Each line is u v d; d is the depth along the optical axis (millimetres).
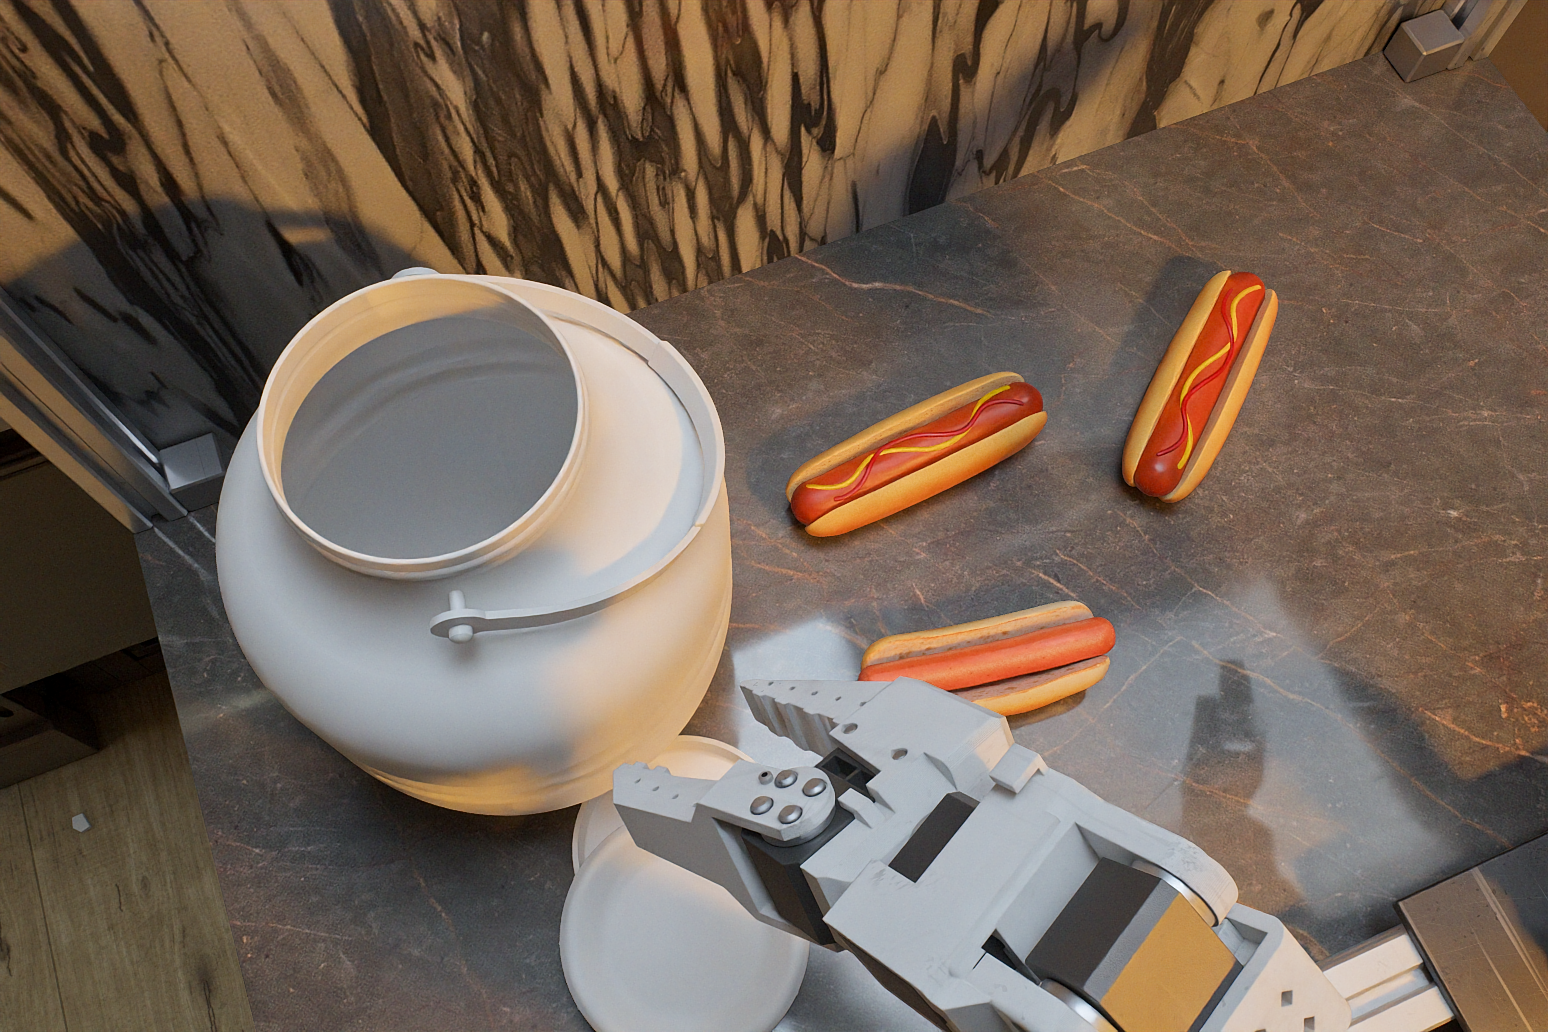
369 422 606
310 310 650
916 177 757
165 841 1338
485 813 574
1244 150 808
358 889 640
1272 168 803
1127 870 281
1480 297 769
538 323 465
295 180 570
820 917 330
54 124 496
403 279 462
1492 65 834
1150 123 805
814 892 324
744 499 719
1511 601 698
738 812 334
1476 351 755
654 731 555
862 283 772
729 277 773
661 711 538
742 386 745
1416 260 779
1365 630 692
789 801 330
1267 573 704
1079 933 276
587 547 466
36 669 1049
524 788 528
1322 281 773
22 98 481
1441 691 679
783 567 704
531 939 632
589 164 636
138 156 525
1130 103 777
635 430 493
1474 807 657
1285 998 279
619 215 680
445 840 649
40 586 913
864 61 648
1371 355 754
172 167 537
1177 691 679
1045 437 734
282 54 509
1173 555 707
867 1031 616
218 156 541
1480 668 684
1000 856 297
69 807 1351
